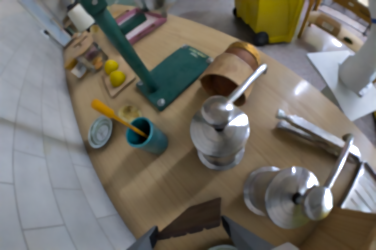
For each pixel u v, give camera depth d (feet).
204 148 0.593
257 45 5.006
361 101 1.151
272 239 0.703
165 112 1.158
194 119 0.647
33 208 0.377
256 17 3.918
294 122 0.761
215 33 1.400
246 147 0.948
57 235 0.398
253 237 0.252
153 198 0.943
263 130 0.962
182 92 1.193
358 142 0.749
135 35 1.550
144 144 0.785
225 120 0.436
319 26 3.723
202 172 0.948
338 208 0.582
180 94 1.190
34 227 0.319
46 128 0.827
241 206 0.825
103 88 1.444
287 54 4.623
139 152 1.083
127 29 0.667
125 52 0.762
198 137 0.612
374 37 0.624
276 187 0.484
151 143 0.829
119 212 0.944
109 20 0.552
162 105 1.138
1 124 0.405
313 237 0.593
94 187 0.937
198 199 0.891
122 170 1.059
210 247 0.763
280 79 1.069
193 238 0.803
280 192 0.471
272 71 1.109
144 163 1.045
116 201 0.979
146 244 0.325
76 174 0.854
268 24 4.097
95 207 0.787
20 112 0.608
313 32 4.850
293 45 4.736
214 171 0.936
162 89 1.197
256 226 0.759
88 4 0.405
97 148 1.181
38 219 0.365
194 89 1.181
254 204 0.738
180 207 0.892
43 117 0.855
